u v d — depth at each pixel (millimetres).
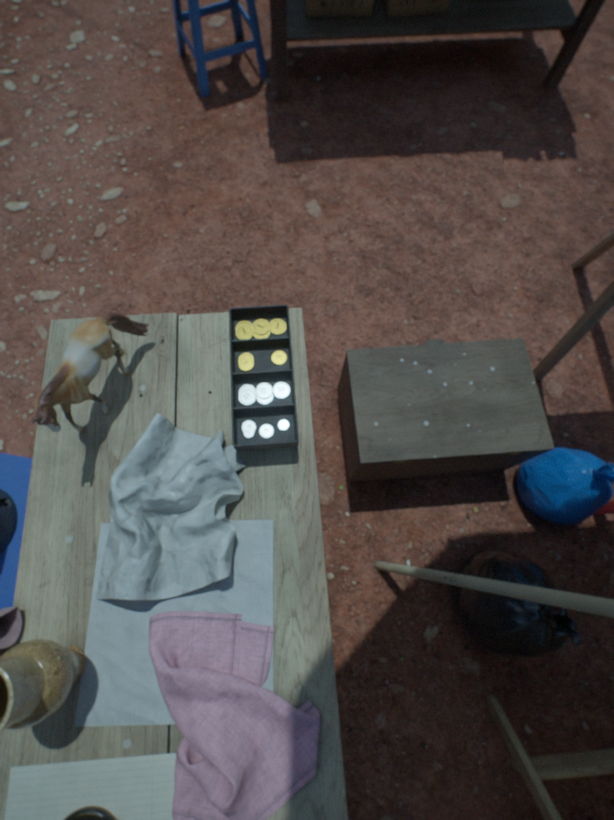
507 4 1937
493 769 1192
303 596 597
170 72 2129
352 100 2071
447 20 1897
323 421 1525
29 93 2078
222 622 582
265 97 2075
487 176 1915
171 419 682
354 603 1327
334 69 2143
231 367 651
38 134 1987
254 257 1760
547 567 1367
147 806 518
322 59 2168
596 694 1252
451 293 1710
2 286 1707
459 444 1190
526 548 1388
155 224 1817
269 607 591
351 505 1430
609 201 1869
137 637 578
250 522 629
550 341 1638
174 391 699
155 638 562
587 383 1582
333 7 1864
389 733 1217
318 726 536
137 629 581
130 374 708
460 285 1723
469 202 1866
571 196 1880
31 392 1560
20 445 1496
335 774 529
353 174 1915
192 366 713
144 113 2035
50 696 462
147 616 587
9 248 1771
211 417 684
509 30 1892
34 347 1620
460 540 1393
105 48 2188
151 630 569
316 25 1881
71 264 1747
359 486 1448
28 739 540
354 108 2053
